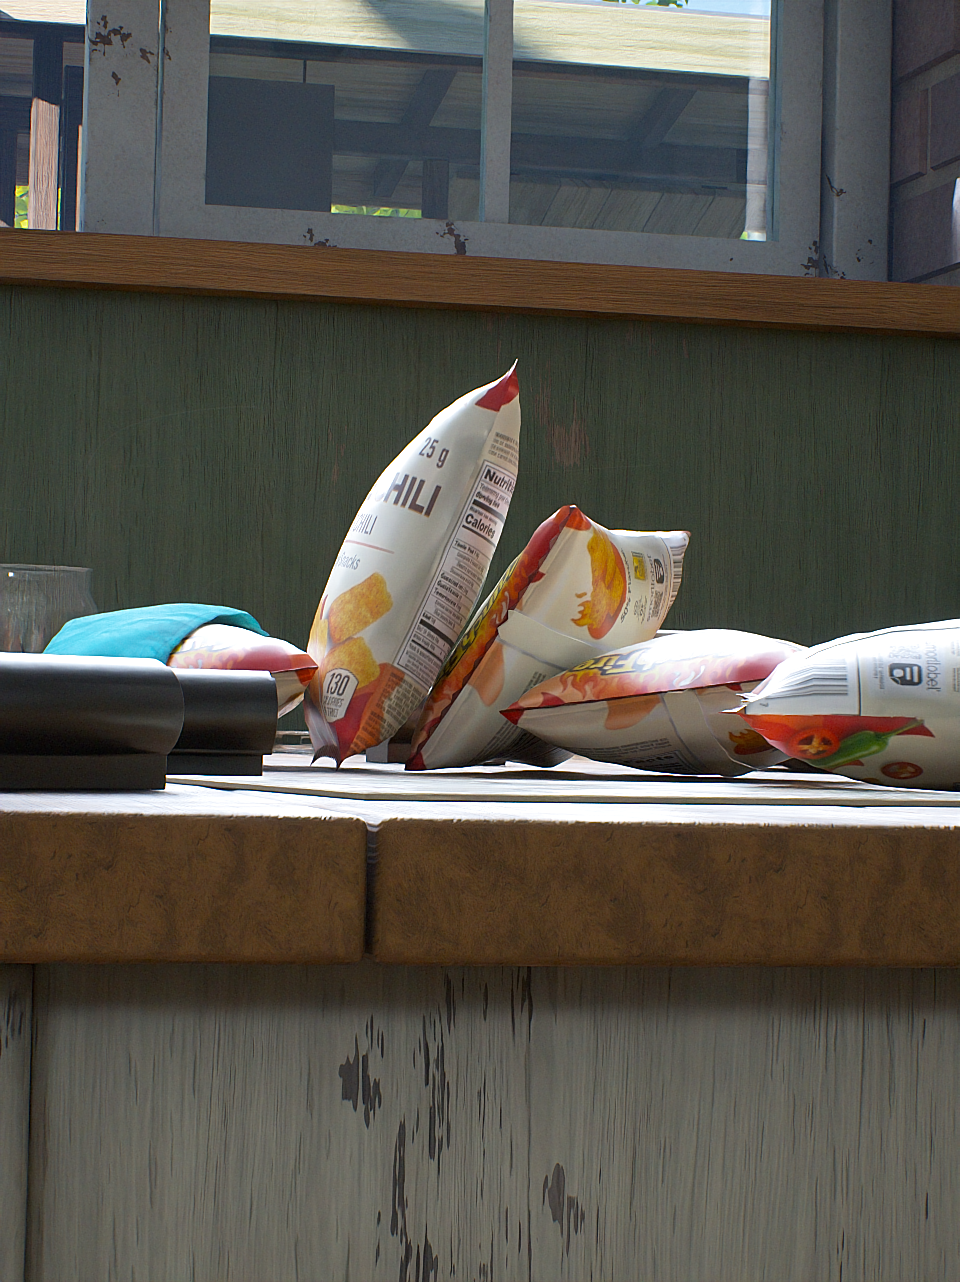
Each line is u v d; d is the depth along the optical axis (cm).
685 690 104.1
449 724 108.6
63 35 546.5
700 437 194.6
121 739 74.1
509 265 188.4
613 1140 66.8
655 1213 67.0
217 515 187.0
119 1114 64.3
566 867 61.5
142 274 182.9
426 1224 65.8
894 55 227.8
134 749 74.7
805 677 89.5
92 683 73.4
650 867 62.0
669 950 62.0
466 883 61.0
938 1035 68.7
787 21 227.6
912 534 197.9
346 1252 65.4
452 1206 65.9
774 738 89.2
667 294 190.8
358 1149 65.5
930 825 63.7
